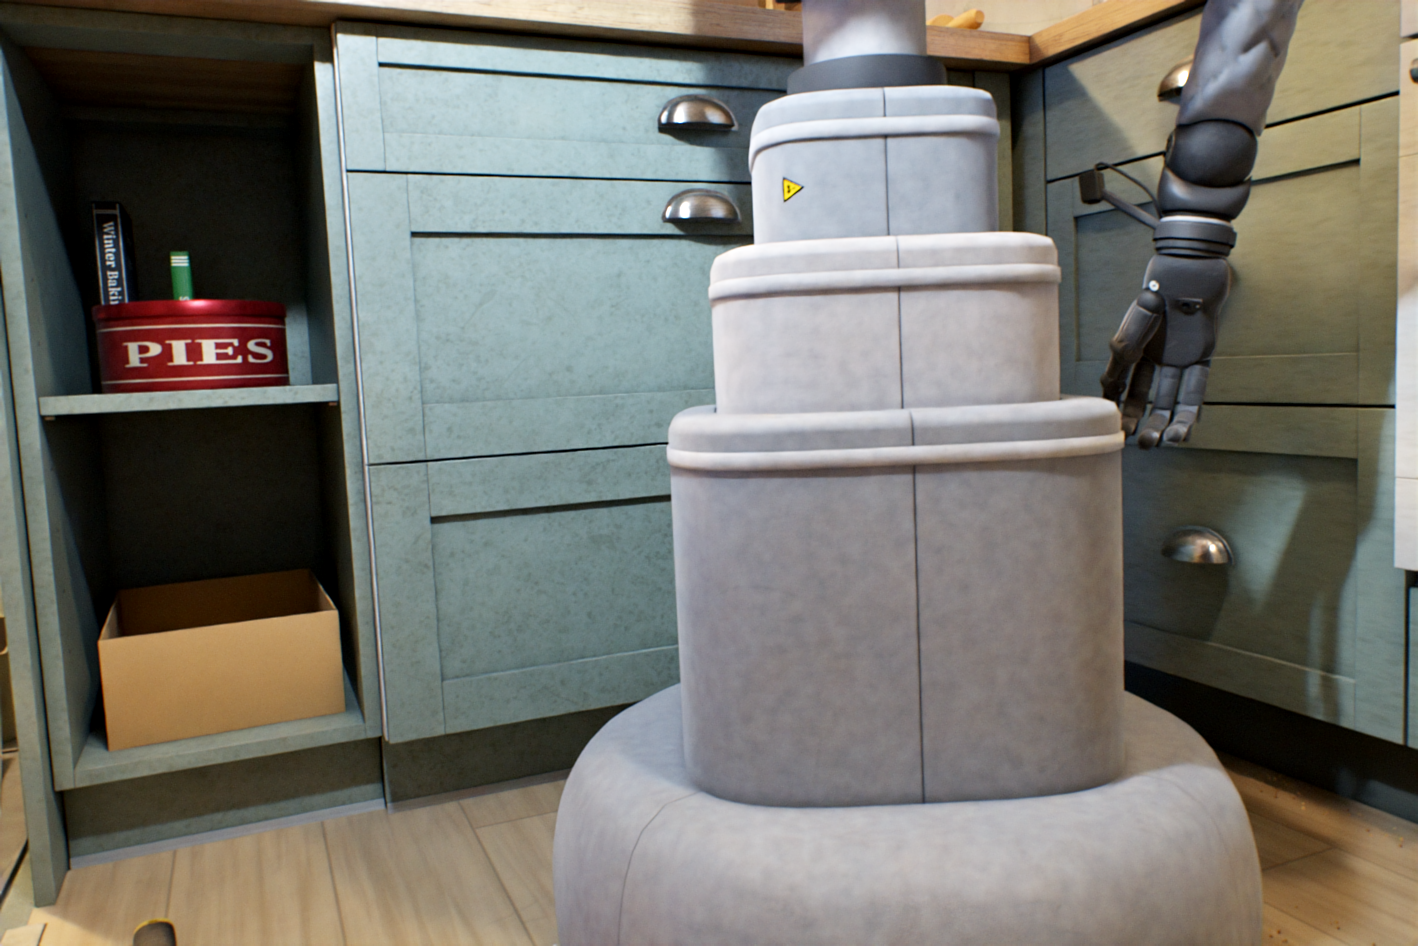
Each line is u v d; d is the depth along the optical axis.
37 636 1.089
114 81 1.321
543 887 1.061
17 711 1.046
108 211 1.333
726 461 0.753
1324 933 0.917
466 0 1.134
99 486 1.475
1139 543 1.358
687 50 1.278
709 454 0.761
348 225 1.158
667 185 1.279
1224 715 1.328
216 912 1.040
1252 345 1.184
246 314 1.202
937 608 0.752
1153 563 1.339
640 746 0.906
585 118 1.242
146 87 1.353
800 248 0.771
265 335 1.226
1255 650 1.211
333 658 1.253
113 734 1.160
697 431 0.771
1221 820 0.778
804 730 0.761
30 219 1.125
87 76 1.295
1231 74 0.857
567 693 1.270
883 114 0.796
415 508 1.186
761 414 0.789
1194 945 0.707
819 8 0.851
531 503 1.238
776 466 0.743
